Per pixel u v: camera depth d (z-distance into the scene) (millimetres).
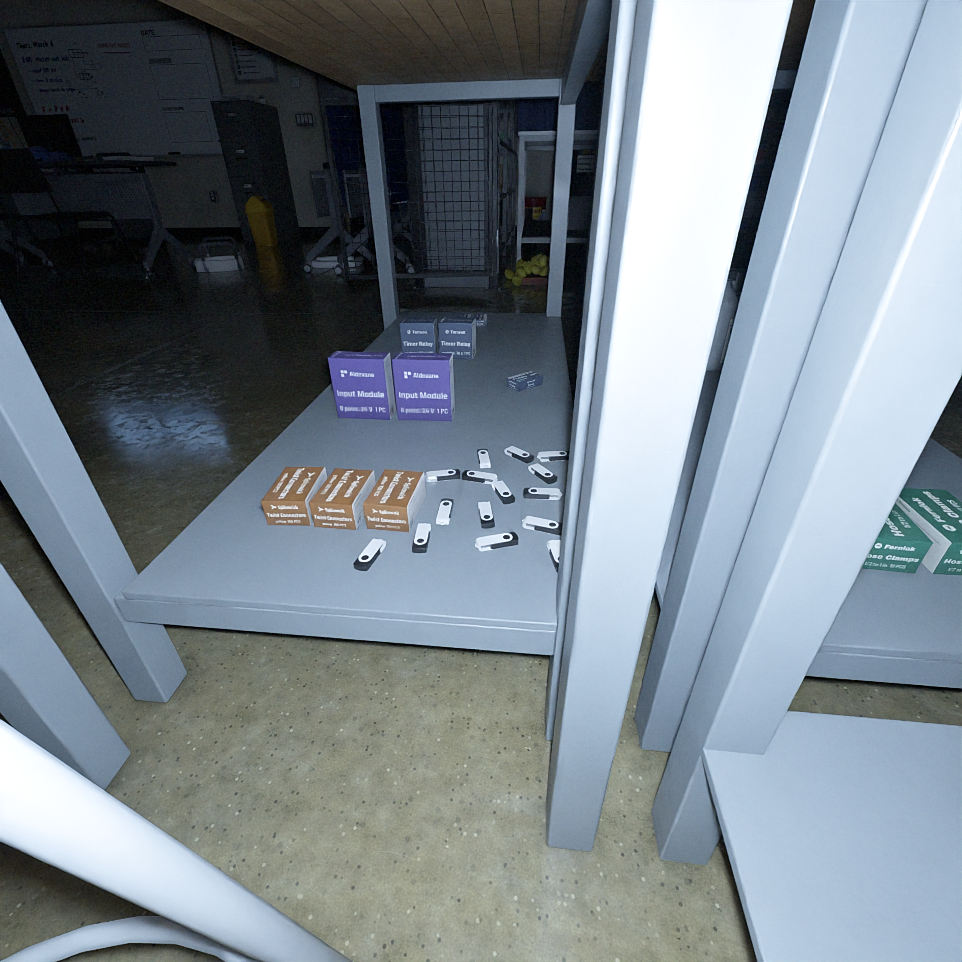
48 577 921
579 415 401
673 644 524
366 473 732
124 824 176
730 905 495
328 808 577
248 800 585
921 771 399
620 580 330
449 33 919
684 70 192
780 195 328
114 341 2273
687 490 756
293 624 583
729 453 403
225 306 2867
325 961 333
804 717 440
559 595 515
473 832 553
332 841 548
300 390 1714
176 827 562
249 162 5335
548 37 957
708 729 409
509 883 513
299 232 6257
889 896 331
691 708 451
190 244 5658
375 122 1461
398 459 852
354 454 870
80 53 5567
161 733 658
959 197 203
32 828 147
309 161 5888
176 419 1521
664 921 485
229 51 5409
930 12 206
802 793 387
